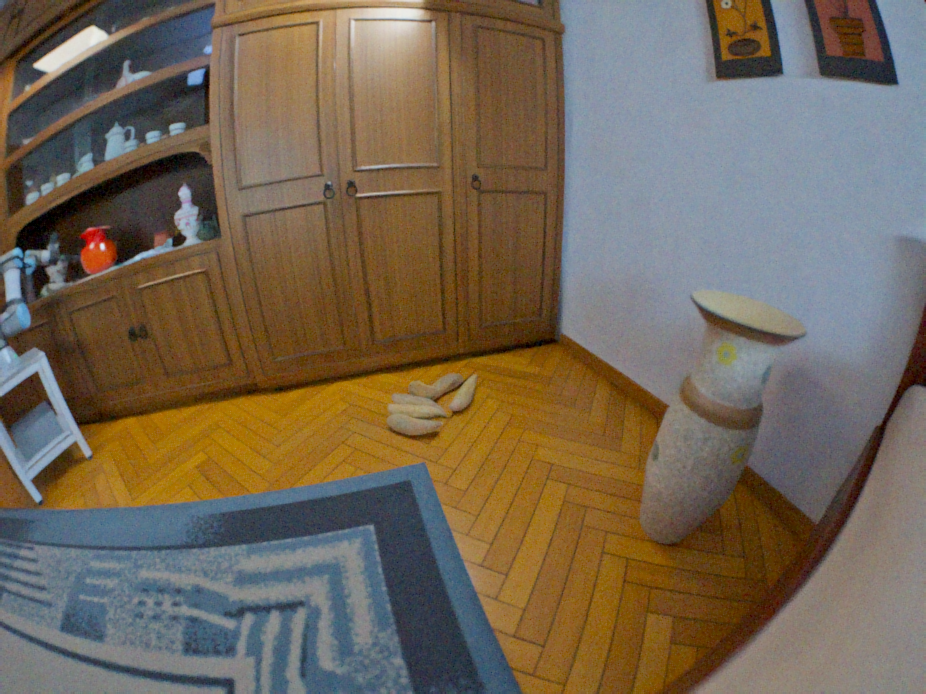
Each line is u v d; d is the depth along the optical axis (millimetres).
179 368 1069
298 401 1200
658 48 645
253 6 588
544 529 705
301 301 1133
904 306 269
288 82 785
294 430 1042
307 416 1114
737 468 462
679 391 548
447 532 703
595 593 547
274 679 372
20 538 360
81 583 379
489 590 578
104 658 255
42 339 730
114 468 777
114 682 222
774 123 446
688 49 558
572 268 1406
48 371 612
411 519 736
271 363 1186
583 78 993
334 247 1093
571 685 389
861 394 394
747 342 390
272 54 714
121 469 781
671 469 537
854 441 408
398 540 682
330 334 1222
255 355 1150
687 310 881
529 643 472
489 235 1258
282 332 1154
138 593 435
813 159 391
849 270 389
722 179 651
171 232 1111
